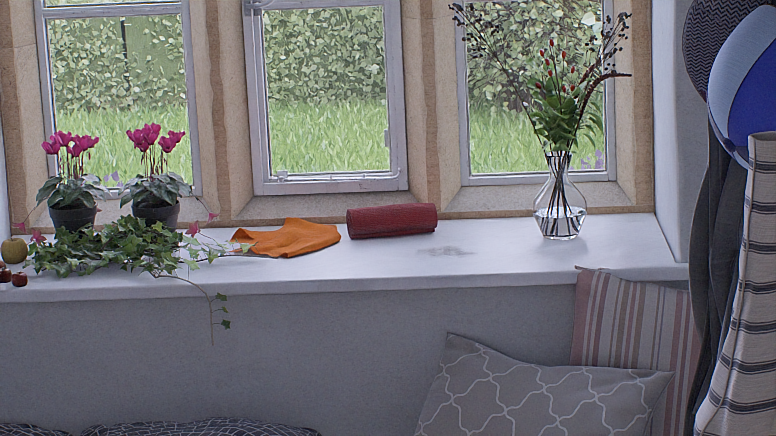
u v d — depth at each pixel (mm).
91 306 3968
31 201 4428
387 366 3970
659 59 4106
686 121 3824
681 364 3813
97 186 4227
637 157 4333
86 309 3970
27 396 4020
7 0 4313
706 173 3052
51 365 4002
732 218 3028
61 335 3986
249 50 4376
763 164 2444
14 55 4342
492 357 3837
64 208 4216
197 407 4009
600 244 4077
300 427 3952
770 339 2468
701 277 3094
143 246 4053
